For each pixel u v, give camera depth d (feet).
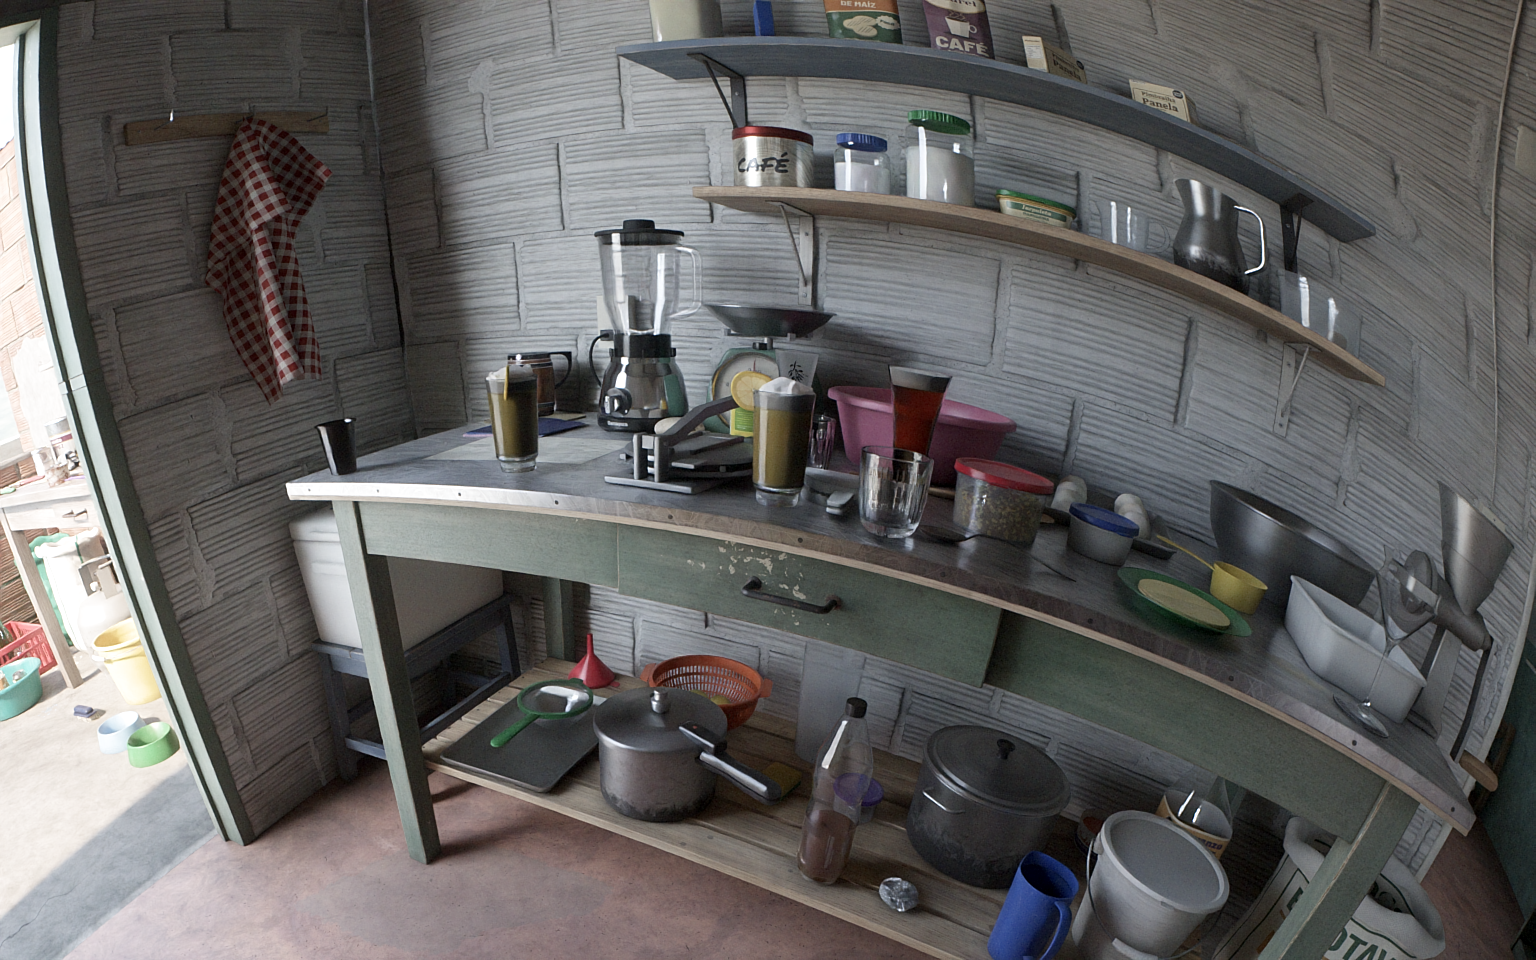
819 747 4.867
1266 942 3.222
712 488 2.791
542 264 3.844
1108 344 2.461
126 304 3.062
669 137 2.799
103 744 7.175
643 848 5.495
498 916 5.113
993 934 3.481
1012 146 1.869
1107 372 2.577
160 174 2.601
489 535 3.306
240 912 5.334
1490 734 1.905
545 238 3.691
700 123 2.655
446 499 3.107
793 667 5.081
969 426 2.630
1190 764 3.685
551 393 4.267
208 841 5.968
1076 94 1.138
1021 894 3.172
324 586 4.988
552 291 3.973
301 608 5.331
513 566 3.361
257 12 1.959
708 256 3.335
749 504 2.605
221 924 5.261
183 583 4.408
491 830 5.754
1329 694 1.659
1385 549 1.376
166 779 6.724
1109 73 0.985
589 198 3.341
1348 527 2.111
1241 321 1.806
